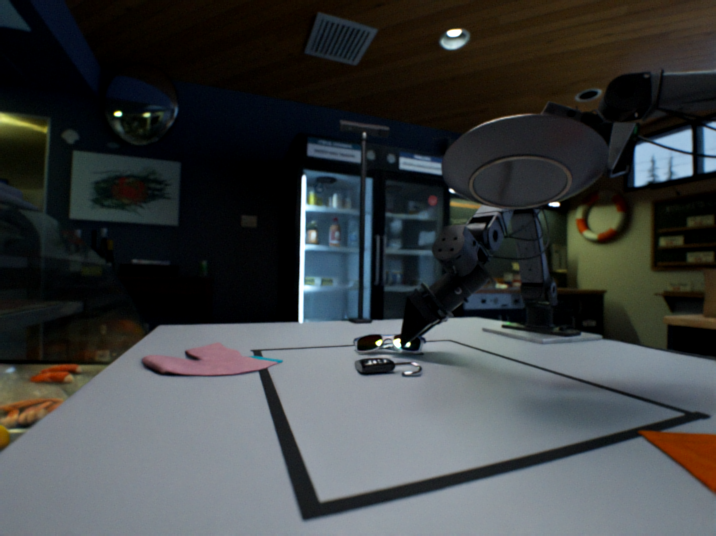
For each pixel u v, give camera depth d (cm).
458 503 23.3
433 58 253.8
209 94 290.1
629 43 230.5
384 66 264.2
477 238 67.2
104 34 226.1
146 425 34.0
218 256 292.9
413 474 26.8
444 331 99.4
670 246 323.3
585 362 64.1
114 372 51.5
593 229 403.0
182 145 283.1
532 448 31.1
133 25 219.0
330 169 251.7
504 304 323.5
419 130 360.6
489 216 69.3
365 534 20.2
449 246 59.7
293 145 256.7
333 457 29.1
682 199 318.2
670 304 323.0
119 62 256.2
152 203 272.3
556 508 22.7
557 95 298.9
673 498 23.4
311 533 20.2
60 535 19.0
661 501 23.1
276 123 309.7
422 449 30.8
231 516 21.5
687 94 49.8
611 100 54.0
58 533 19.1
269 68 266.9
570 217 431.4
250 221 298.1
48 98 250.4
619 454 29.8
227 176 295.4
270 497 23.5
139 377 49.5
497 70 266.4
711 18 203.6
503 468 27.6
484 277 63.7
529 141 40.2
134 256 271.1
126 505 22.0
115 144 265.2
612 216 382.3
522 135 40.0
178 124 281.9
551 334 88.4
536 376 54.5
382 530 20.6
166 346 70.9
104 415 35.9
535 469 27.5
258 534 20.0
